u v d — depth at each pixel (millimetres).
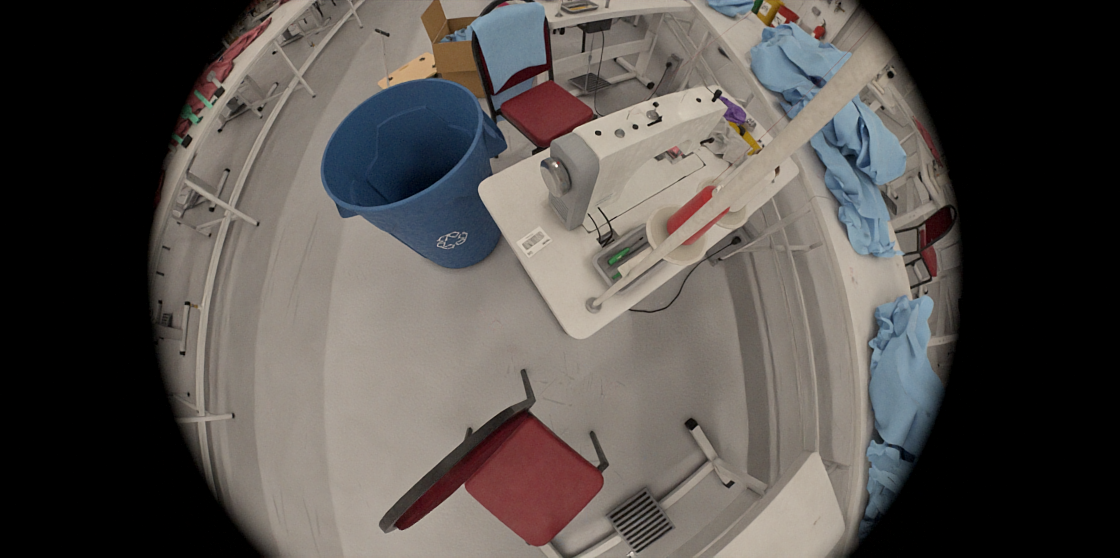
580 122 1184
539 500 725
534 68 1161
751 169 127
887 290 707
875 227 712
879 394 531
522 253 676
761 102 1007
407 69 1818
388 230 859
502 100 1333
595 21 1173
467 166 777
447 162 1299
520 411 667
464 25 1542
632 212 726
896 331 564
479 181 902
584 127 485
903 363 499
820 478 508
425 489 361
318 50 1850
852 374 644
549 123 1161
